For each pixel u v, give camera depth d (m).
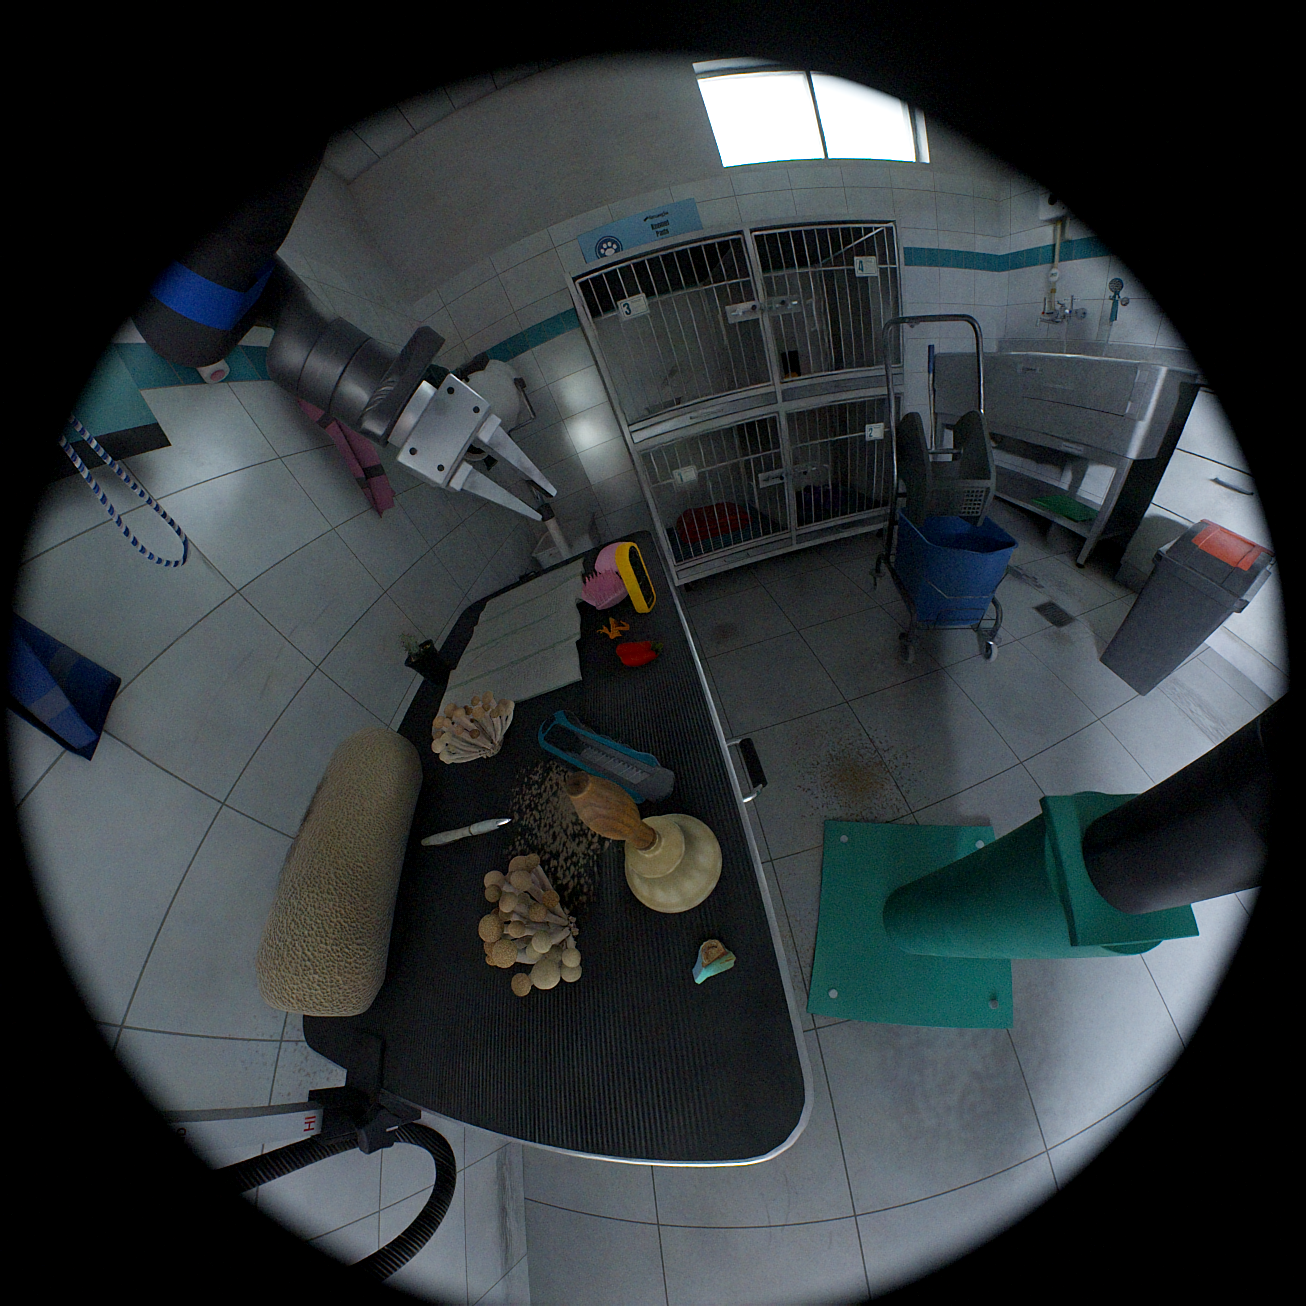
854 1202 0.200
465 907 0.266
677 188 0.609
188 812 0.213
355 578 0.587
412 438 0.189
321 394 0.129
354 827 0.255
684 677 0.376
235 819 0.271
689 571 1.484
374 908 0.231
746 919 0.198
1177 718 0.384
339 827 0.245
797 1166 0.281
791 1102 0.112
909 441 0.708
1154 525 0.472
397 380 0.133
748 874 0.219
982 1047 0.299
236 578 0.324
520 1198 0.297
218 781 0.262
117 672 0.153
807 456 1.578
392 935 0.250
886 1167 0.226
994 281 0.671
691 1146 0.107
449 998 0.206
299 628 0.440
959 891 0.294
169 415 0.174
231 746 0.291
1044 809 0.186
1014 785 0.579
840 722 0.906
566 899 0.247
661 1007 0.174
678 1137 0.112
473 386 0.598
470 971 0.221
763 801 0.841
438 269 0.745
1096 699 0.566
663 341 1.129
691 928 0.206
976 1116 0.222
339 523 0.550
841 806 0.752
